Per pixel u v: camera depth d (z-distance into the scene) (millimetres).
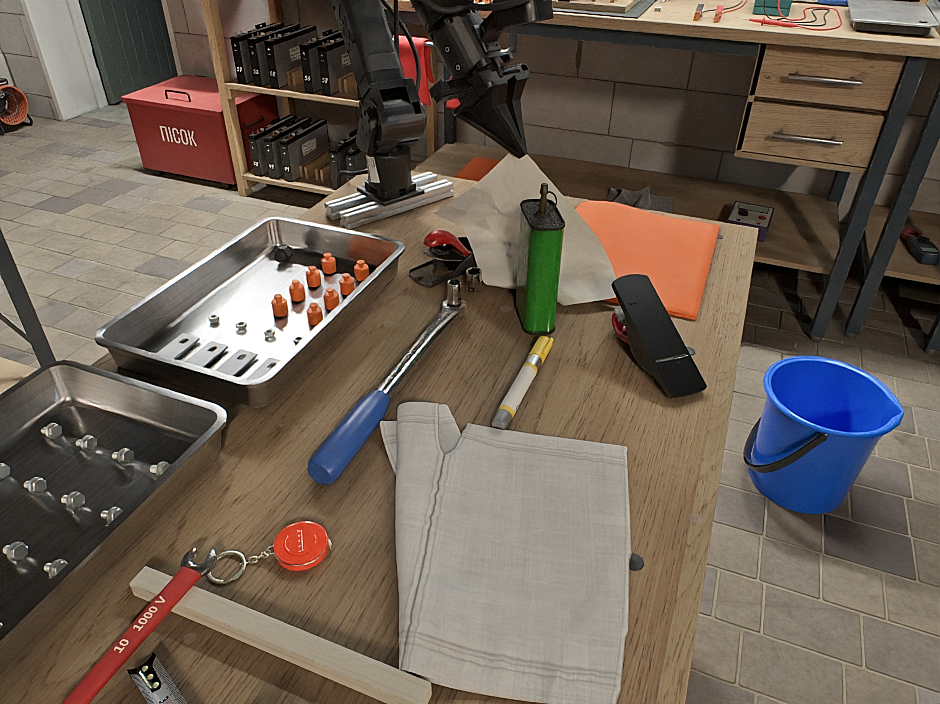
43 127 3673
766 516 1578
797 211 2378
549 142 2789
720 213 2361
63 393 644
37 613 444
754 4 1855
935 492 1638
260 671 441
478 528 524
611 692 430
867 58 1705
